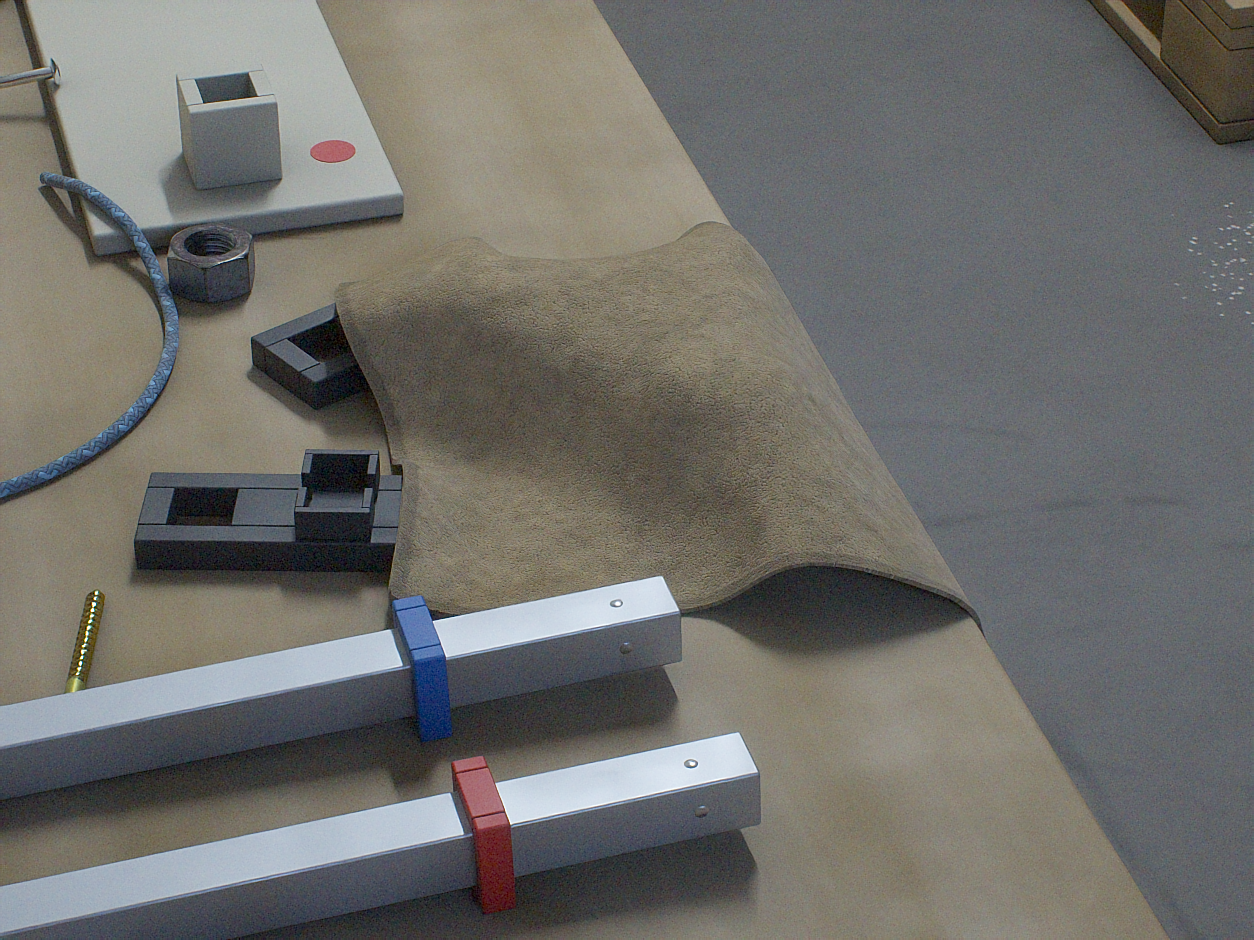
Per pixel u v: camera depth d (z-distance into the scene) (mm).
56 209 1247
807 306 2815
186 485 1070
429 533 1049
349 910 906
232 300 1191
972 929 909
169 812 951
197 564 1049
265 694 958
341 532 1043
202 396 1137
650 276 1109
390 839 903
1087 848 938
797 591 1042
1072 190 2986
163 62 1328
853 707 992
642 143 1291
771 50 3221
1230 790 2274
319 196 1235
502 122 1306
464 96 1324
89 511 1079
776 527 1026
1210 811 2255
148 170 1252
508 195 1256
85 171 1251
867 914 914
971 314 2805
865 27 3264
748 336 1080
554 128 1302
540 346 1092
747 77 3173
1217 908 2172
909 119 3101
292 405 1132
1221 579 2483
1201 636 2423
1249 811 2255
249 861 897
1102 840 941
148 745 956
